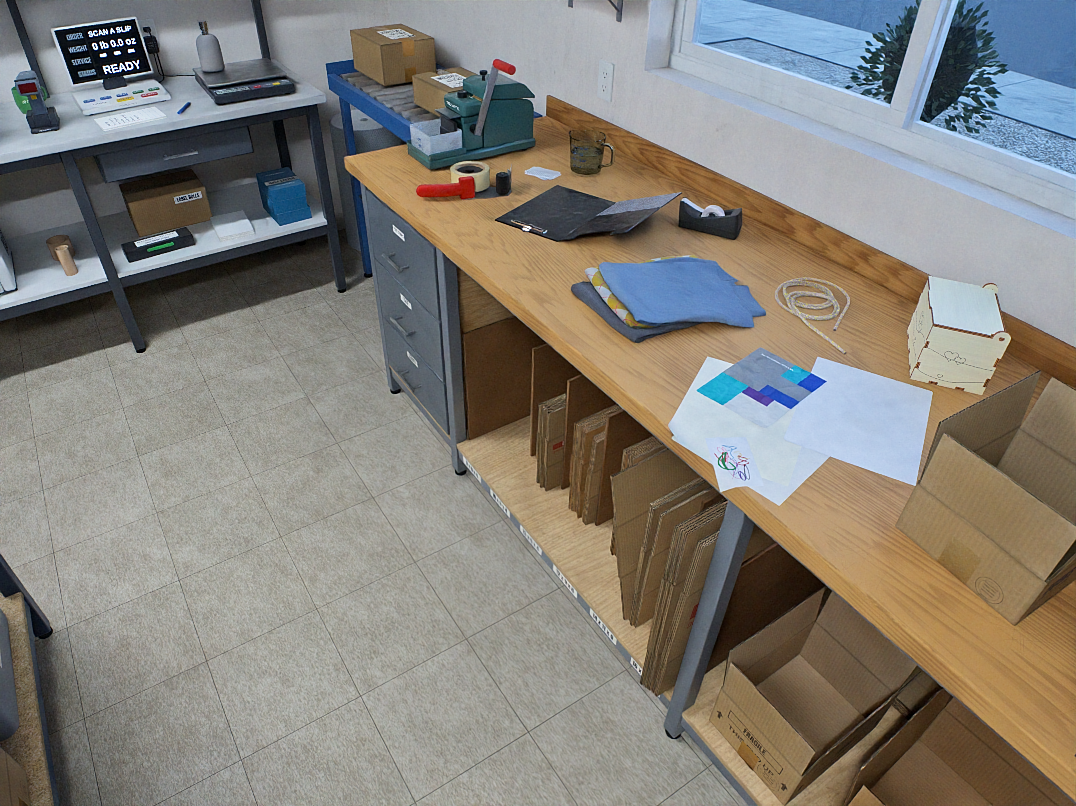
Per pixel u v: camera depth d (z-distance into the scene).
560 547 1.967
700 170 1.957
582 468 1.918
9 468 2.363
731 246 1.744
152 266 2.724
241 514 2.232
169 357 2.863
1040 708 0.837
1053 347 1.336
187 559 2.093
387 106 2.590
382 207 2.100
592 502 1.975
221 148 2.647
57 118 2.415
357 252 3.563
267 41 3.015
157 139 2.496
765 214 1.821
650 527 1.539
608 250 1.715
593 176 2.064
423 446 2.487
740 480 1.128
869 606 0.965
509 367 2.210
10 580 1.723
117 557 2.091
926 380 1.332
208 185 3.267
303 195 2.973
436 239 1.776
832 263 1.689
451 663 1.855
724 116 1.859
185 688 1.781
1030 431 1.079
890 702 1.476
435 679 1.819
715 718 1.563
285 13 3.049
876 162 1.547
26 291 2.563
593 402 1.980
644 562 1.618
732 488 1.131
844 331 1.464
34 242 2.860
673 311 1.454
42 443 2.461
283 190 2.914
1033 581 0.881
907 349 1.418
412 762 1.655
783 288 1.572
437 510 2.262
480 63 2.772
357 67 2.898
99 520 2.199
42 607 1.950
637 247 1.729
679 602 1.396
